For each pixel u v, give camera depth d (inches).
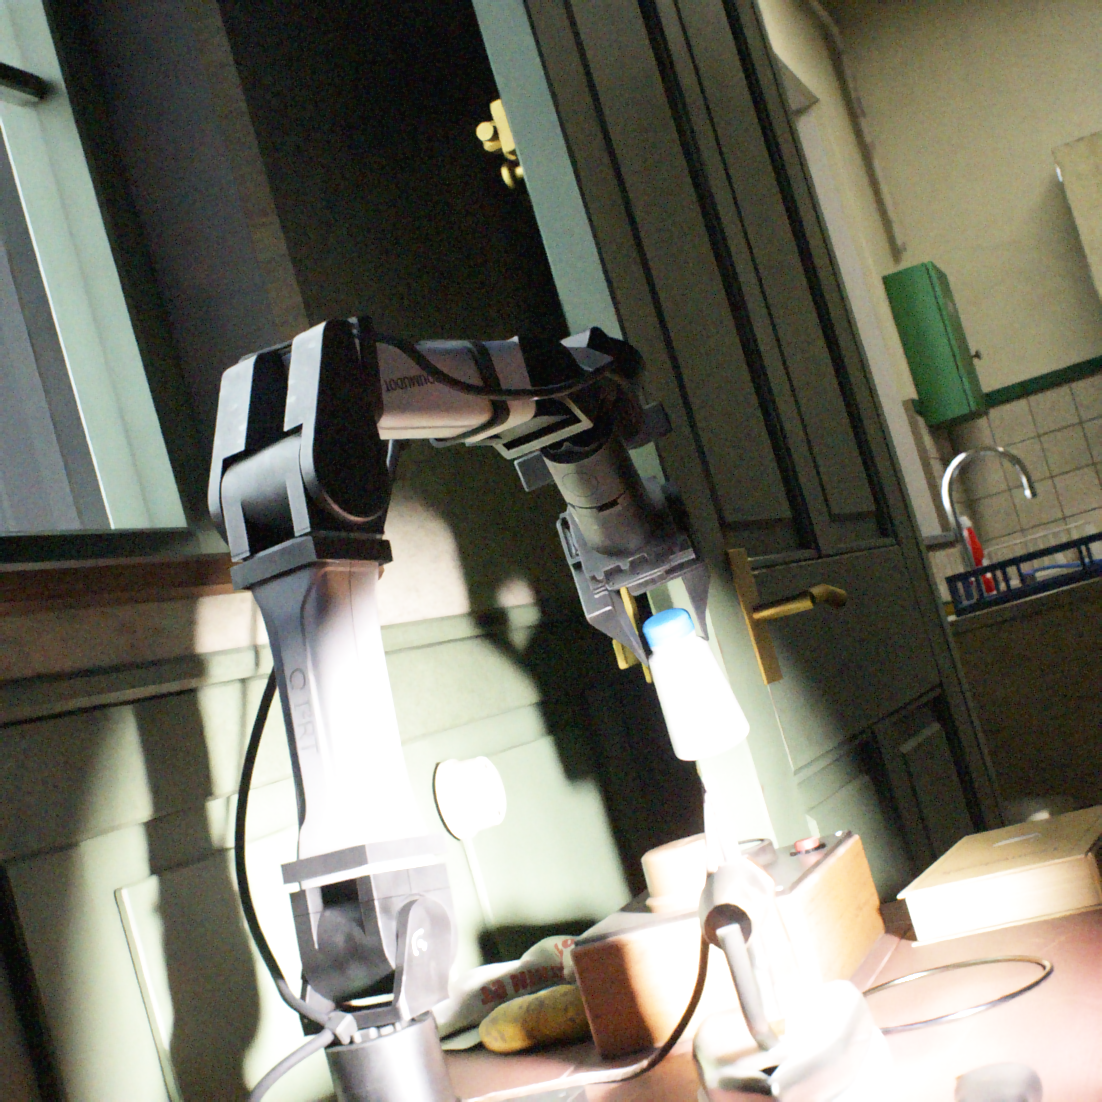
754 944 37.10
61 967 42.17
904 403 209.84
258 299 64.74
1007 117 228.16
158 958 46.03
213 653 51.36
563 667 78.66
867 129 231.75
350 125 73.32
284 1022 50.53
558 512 83.03
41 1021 41.13
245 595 54.40
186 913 47.73
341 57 74.60
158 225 65.94
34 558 54.21
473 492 74.00
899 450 210.18
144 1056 44.94
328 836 40.87
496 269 85.00
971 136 229.64
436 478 70.81
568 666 79.27
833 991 37.04
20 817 42.35
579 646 81.33
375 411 44.12
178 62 65.49
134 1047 43.79
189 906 47.95
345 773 40.80
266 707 45.58
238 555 42.68
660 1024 44.68
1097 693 141.14
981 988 41.13
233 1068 47.64
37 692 43.25
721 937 32.16
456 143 84.99
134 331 63.72
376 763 41.47
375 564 42.79
